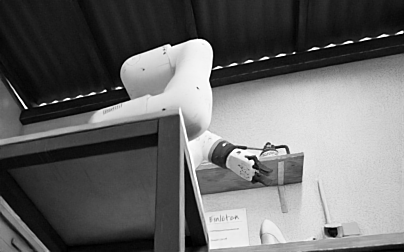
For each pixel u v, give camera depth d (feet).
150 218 3.197
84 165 2.719
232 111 7.679
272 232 4.598
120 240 3.520
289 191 6.422
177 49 4.037
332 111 6.970
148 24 7.583
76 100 9.003
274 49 7.939
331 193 6.179
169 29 7.666
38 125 9.280
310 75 7.554
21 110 9.450
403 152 6.155
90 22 7.677
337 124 6.798
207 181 6.583
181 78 3.199
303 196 6.301
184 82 3.121
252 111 7.527
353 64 7.375
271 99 7.538
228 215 6.523
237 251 4.366
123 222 3.275
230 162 5.084
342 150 6.509
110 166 2.708
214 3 7.139
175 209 1.949
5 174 2.776
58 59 8.477
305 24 7.139
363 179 6.133
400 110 6.558
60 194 3.017
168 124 2.258
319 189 6.278
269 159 6.055
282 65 7.635
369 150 6.356
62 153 2.461
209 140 5.201
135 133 2.306
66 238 3.561
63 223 3.356
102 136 2.373
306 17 7.017
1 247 5.661
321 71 7.523
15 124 9.144
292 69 7.652
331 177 6.320
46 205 3.152
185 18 7.184
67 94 9.327
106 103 8.719
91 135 2.406
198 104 2.947
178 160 2.102
